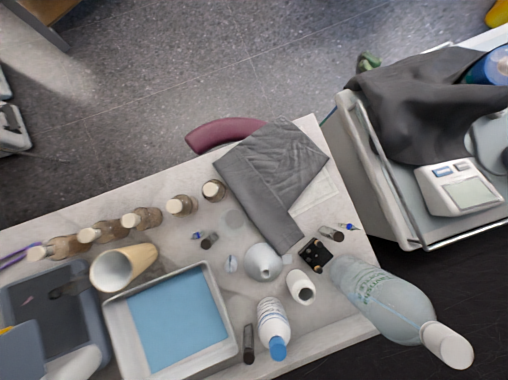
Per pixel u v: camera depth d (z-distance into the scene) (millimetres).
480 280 468
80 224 495
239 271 487
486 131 533
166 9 1500
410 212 473
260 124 603
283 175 498
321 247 470
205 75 1465
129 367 458
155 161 1418
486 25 1488
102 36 1484
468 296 437
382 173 527
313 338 455
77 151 1423
